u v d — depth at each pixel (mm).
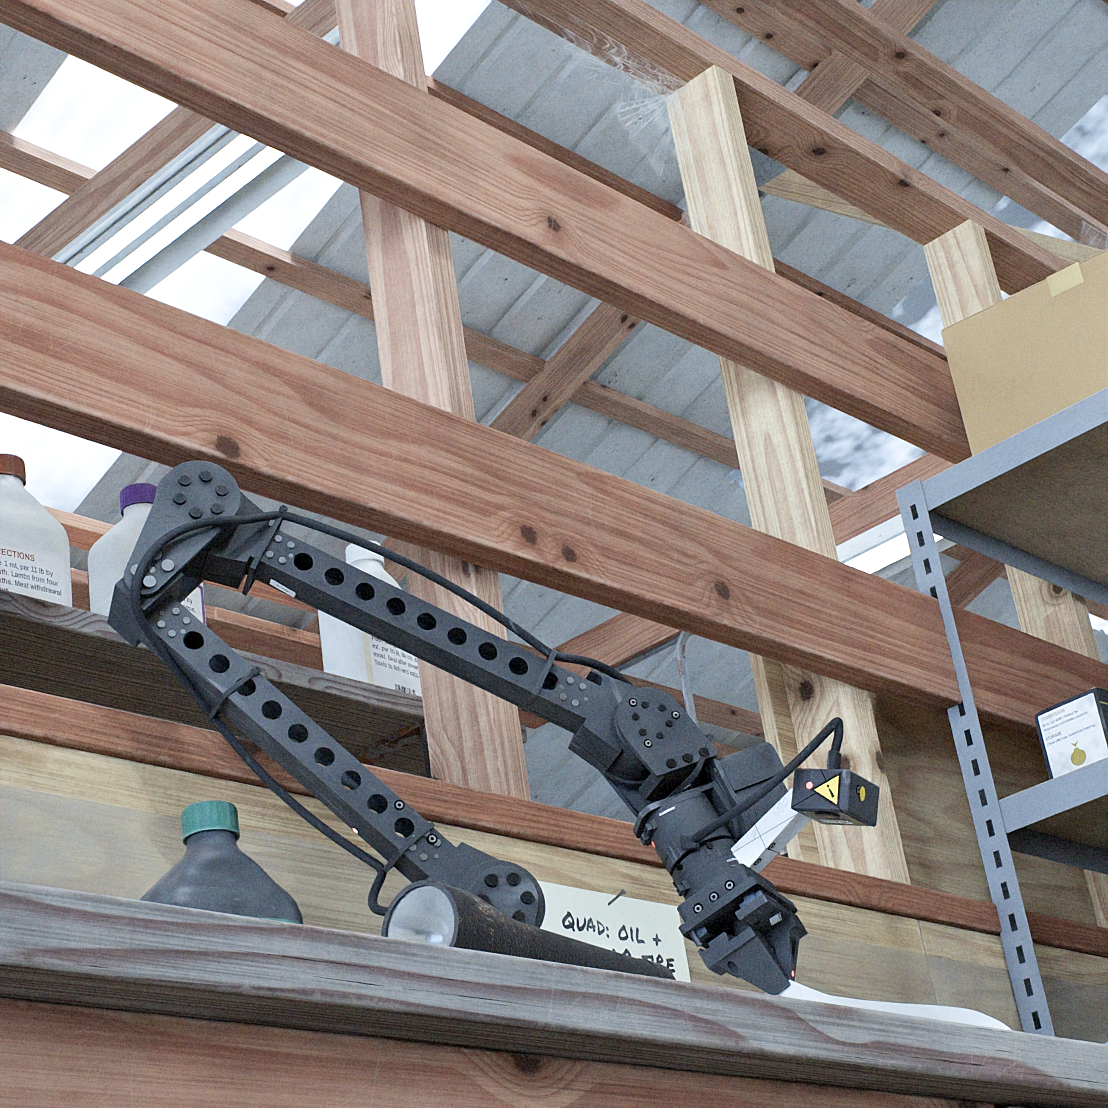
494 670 1741
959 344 2875
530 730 8412
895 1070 1377
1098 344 2750
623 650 6348
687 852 1706
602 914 2018
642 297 2472
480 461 2119
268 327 6375
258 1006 1038
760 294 2671
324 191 6097
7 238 5825
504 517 2111
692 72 2931
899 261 7195
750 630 2351
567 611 7933
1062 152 4622
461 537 2053
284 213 6103
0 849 1562
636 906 2058
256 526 1744
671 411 7319
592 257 2421
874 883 2365
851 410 2779
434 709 2095
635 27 2831
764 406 2718
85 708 1661
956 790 2795
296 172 3951
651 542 2279
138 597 1659
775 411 2704
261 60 2120
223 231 4075
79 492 6604
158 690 1963
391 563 7148
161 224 4084
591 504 2227
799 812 1679
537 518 2149
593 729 1740
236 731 2073
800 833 2496
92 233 4036
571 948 1266
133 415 1797
